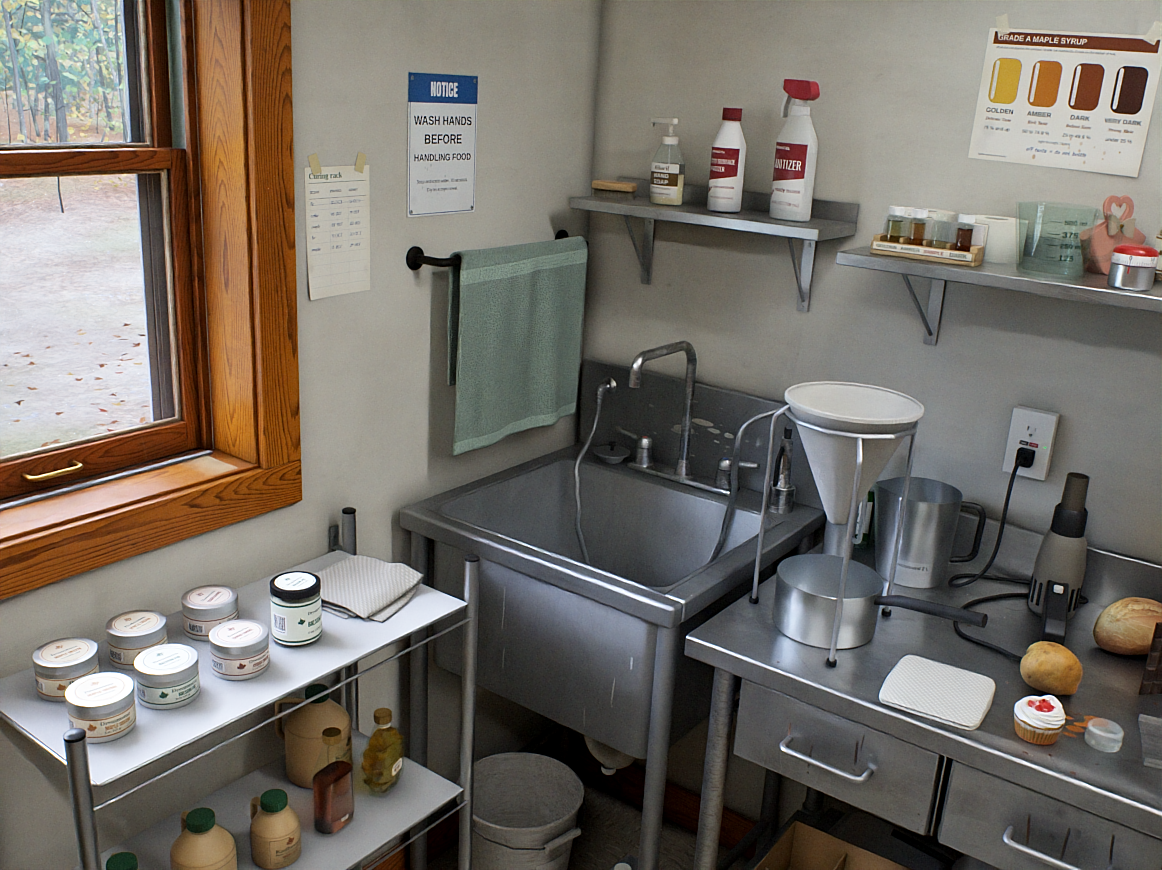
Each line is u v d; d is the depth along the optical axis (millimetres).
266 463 1789
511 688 2040
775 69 2057
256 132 1629
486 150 2074
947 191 1914
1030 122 1805
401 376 2026
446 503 2107
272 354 1749
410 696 2207
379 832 1761
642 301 2353
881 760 1558
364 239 1875
